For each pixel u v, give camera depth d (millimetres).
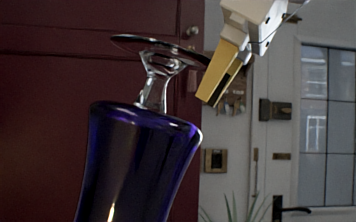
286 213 1722
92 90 1256
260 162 1686
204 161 1648
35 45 1212
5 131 1198
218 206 1657
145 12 1296
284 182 1723
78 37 1240
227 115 1673
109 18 1271
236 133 1680
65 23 1243
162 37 1295
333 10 1795
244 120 1688
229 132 1673
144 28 1294
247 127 1690
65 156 1234
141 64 1290
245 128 1688
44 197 1218
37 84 1221
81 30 1242
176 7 1317
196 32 1277
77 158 1242
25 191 1207
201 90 355
